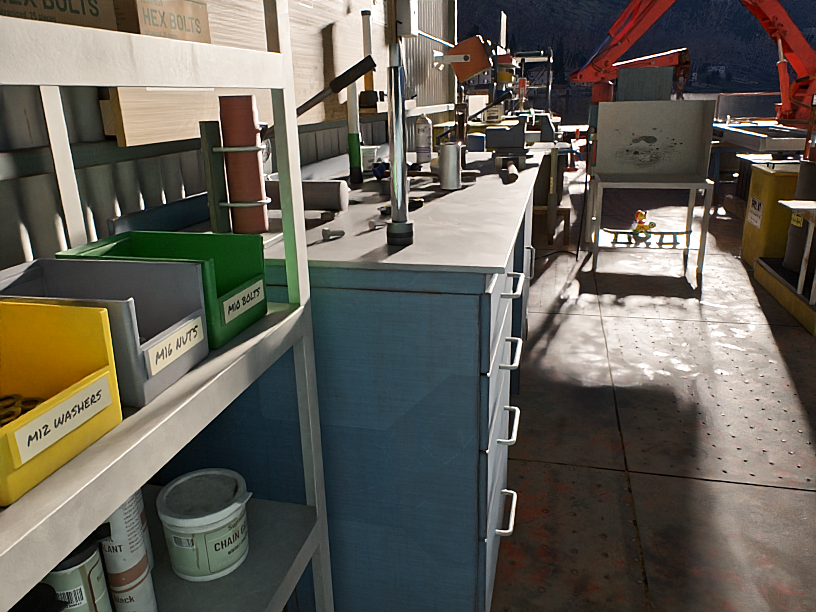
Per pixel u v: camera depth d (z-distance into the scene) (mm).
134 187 1258
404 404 1086
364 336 1063
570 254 4670
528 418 2331
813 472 1961
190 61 601
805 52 12362
